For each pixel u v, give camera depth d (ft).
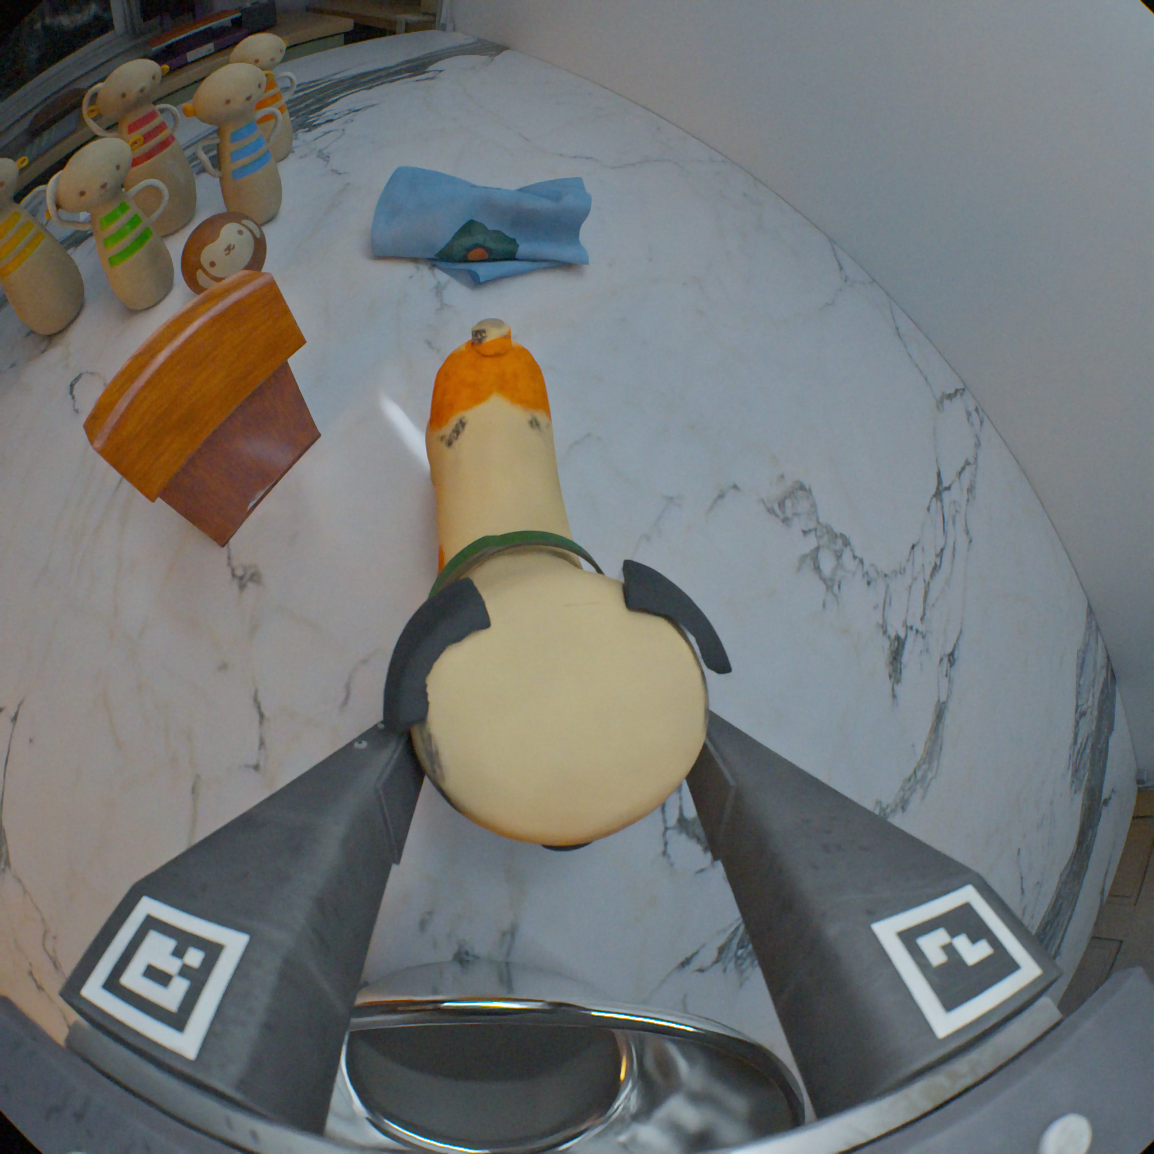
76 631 0.520
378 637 0.676
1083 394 0.949
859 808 0.213
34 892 0.332
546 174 1.073
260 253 0.681
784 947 0.168
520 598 0.288
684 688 0.281
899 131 0.865
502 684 0.255
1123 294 0.633
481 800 0.243
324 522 0.698
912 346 1.280
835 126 1.003
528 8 1.178
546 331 0.898
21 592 0.485
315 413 0.738
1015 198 0.743
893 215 1.114
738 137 1.276
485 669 0.260
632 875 0.669
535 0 1.122
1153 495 0.858
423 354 0.819
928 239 1.082
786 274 1.183
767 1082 0.321
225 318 0.344
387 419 0.768
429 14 1.737
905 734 0.862
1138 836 2.003
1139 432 0.818
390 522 0.725
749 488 0.911
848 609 0.899
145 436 0.325
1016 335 1.049
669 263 1.056
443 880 0.602
